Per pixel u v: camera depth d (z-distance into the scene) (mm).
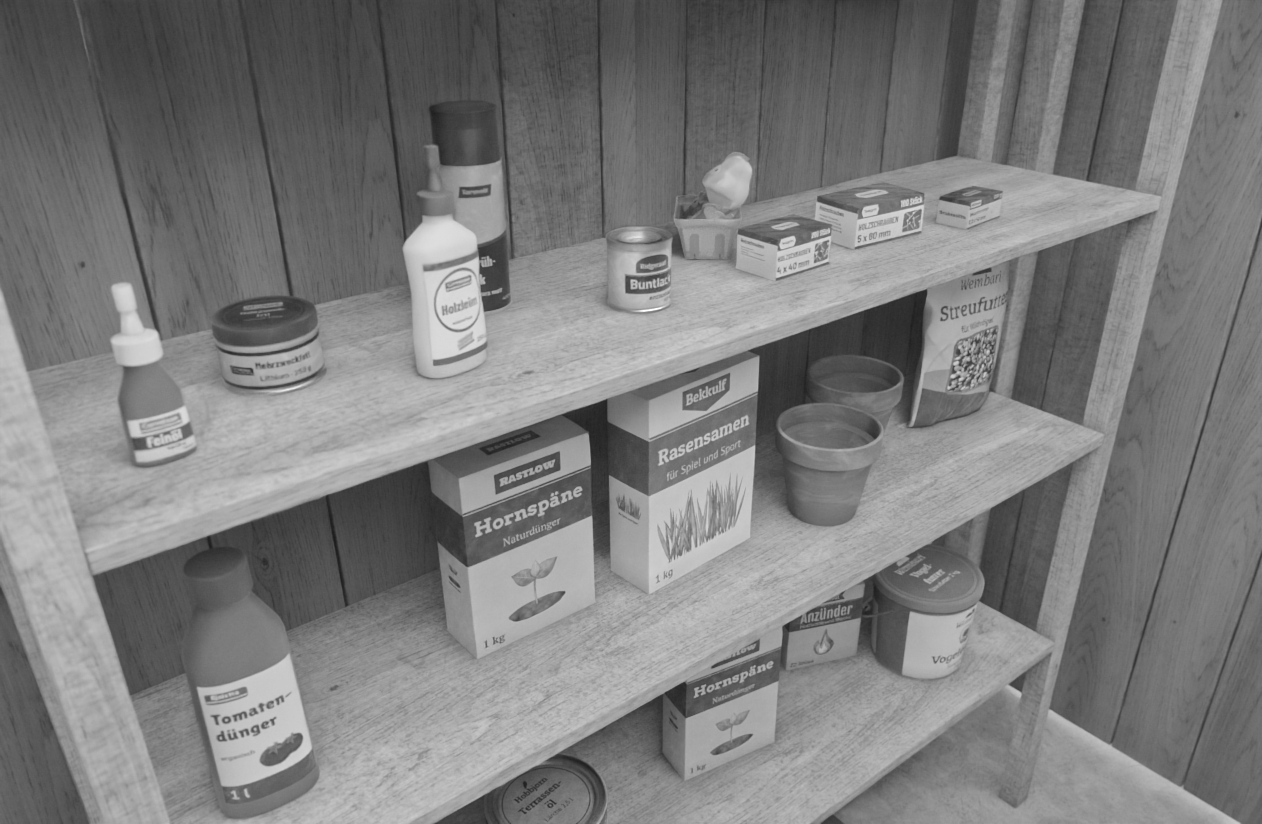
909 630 1666
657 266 1006
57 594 652
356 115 1045
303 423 811
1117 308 1525
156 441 742
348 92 1031
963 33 1613
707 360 958
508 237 1216
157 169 945
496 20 1109
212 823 931
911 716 1639
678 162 1340
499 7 1101
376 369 905
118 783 729
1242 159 1577
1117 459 1895
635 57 1236
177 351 943
